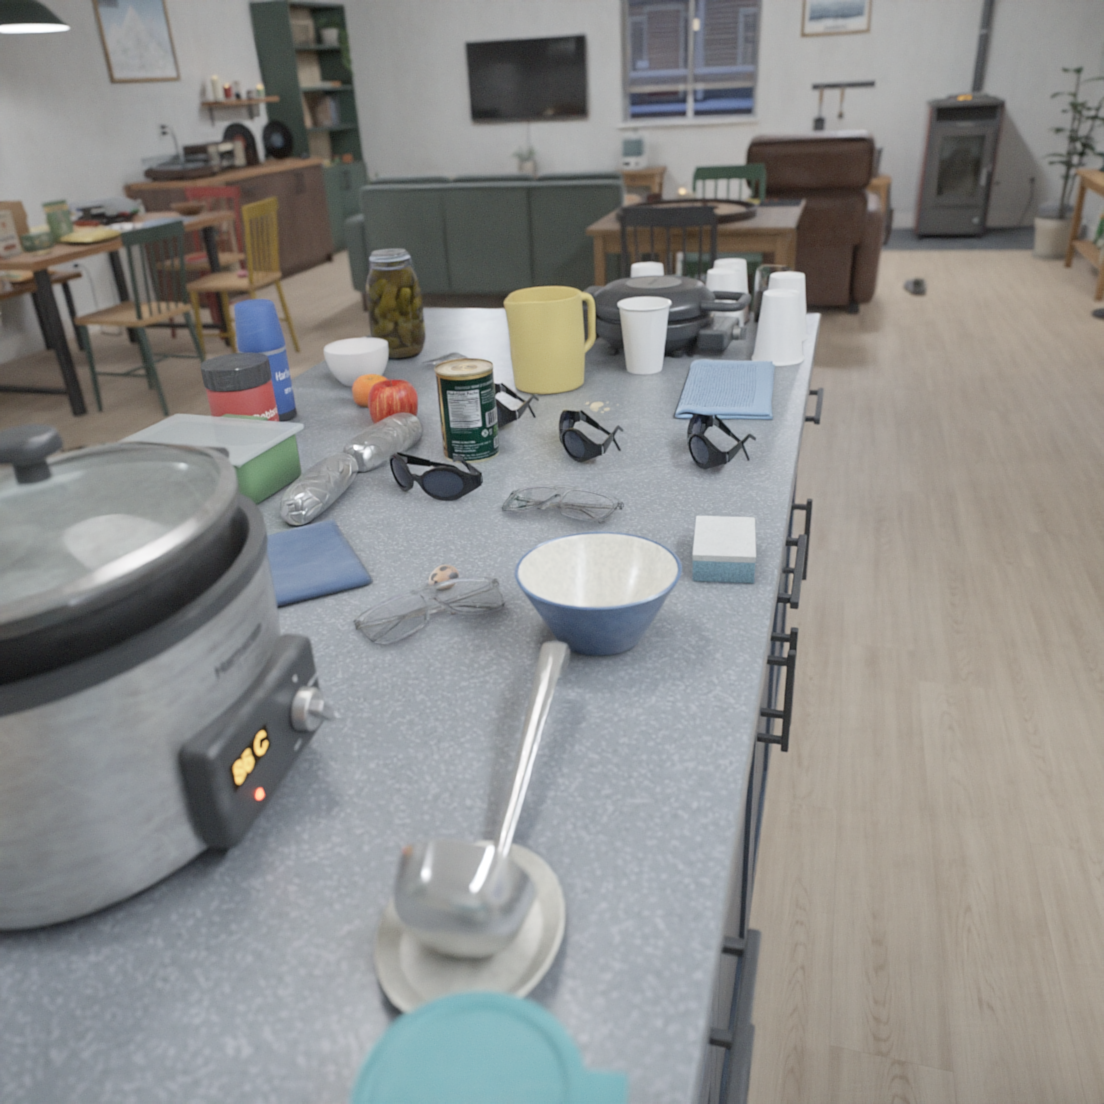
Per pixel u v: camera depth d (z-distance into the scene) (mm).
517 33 8652
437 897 527
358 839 678
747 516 1124
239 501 757
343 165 8701
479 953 548
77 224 5114
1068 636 2543
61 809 570
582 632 841
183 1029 549
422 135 9284
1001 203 8188
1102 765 2087
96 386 4721
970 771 2089
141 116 6709
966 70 7844
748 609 934
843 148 5265
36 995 575
